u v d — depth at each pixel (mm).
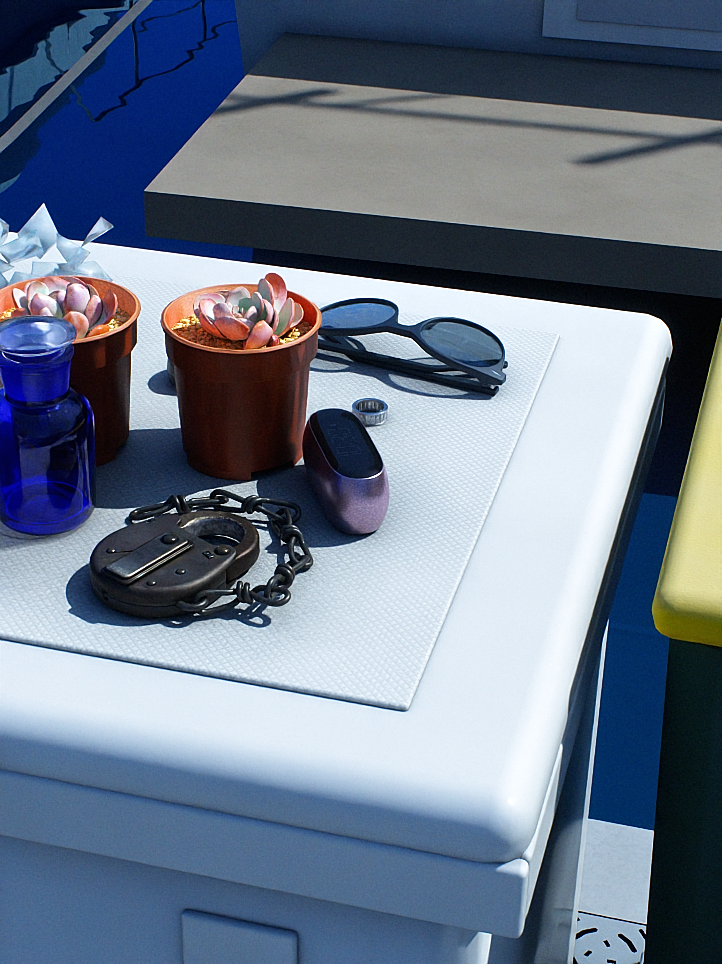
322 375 1179
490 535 1026
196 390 1041
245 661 917
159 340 1217
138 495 1050
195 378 1037
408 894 865
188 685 904
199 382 1037
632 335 1244
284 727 878
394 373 1184
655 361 1226
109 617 947
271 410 1044
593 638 1004
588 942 1601
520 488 1070
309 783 855
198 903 934
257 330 1027
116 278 1299
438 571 989
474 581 987
